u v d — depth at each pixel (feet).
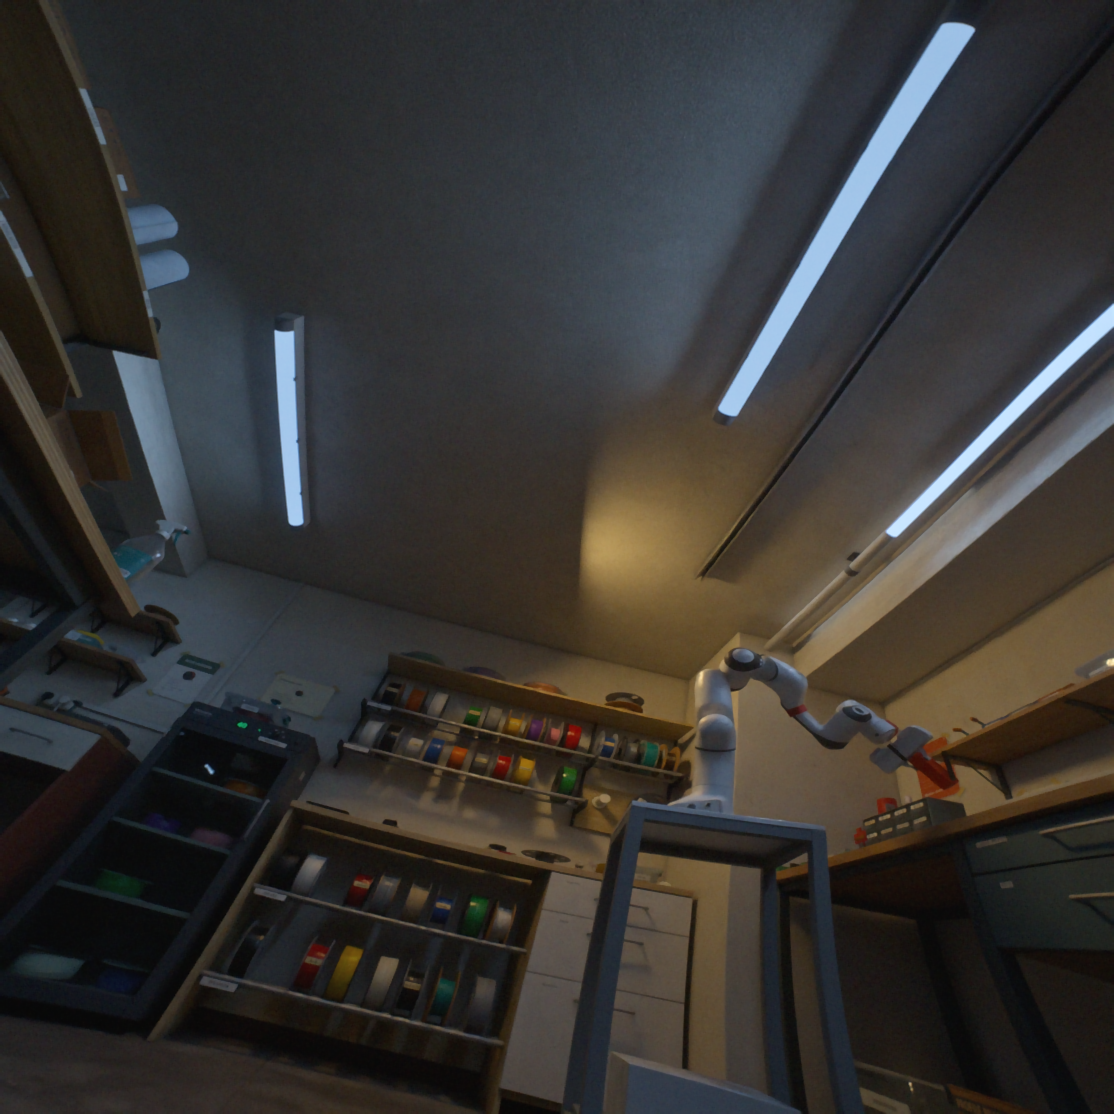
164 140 5.337
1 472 2.658
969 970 5.661
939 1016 5.626
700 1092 3.075
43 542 3.080
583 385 6.800
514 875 7.508
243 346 7.168
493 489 8.340
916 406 6.131
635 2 4.019
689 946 6.450
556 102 4.571
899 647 7.926
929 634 7.599
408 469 8.341
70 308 4.457
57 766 5.888
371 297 6.364
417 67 4.543
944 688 7.864
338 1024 5.879
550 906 6.417
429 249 5.818
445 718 9.527
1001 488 6.090
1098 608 5.960
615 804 8.824
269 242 6.009
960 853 4.165
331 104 4.860
